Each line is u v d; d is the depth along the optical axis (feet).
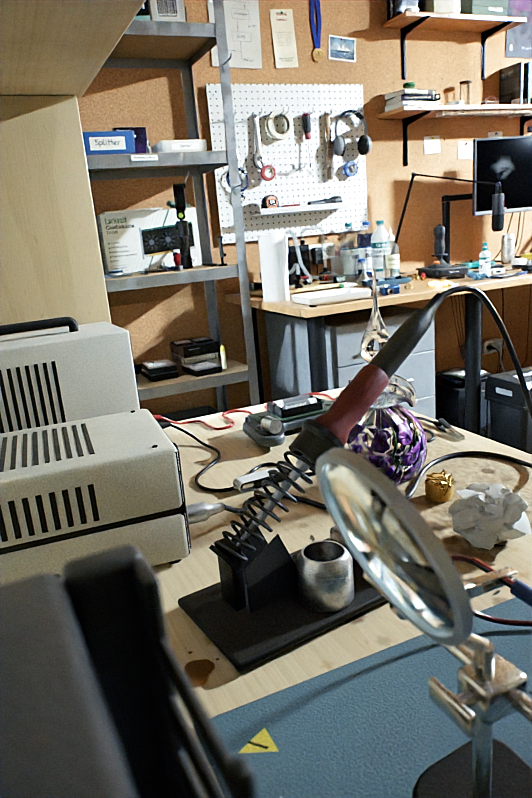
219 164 7.404
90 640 0.416
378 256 8.731
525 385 1.623
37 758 0.259
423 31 9.021
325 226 8.981
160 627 0.396
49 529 1.419
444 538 1.575
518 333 11.044
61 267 2.371
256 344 8.554
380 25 8.733
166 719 0.414
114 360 2.160
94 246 2.403
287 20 8.185
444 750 0.947
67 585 0.405
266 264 7.235
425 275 8.600
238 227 7.106
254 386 7.626
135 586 0.422
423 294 7.033
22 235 2.292
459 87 9.467
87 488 1.427
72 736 0.269
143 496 1.478
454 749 0.948
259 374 8.675
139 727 0.447
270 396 9.303
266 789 0.909
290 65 8.326
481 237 10.252
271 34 8.147
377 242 8.682
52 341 2.059
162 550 1.527
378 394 1.394
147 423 1.684
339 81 8.667
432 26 8.882
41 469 1.408
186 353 7.894
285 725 1.022
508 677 0.705
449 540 1.563
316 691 1.090
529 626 1.208
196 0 7.685
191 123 7.910
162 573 1.529
